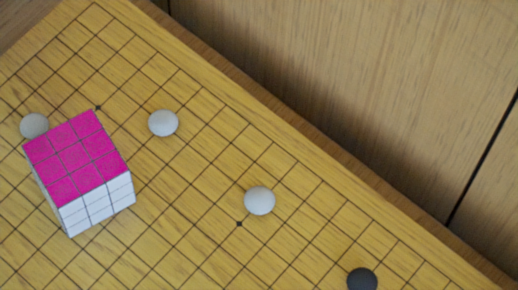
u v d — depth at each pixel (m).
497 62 0.626
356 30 0.719
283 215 0.740
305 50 0.796
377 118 0.794
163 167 0.753
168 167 0.754
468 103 0.684
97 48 0.797
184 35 0.879
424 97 0.720
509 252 0.799
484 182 0.747
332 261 0.725
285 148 0.764
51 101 0.775
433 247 0.732
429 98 0.716
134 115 0.772
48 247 0.723
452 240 0.802
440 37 0.651
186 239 0.729
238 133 0.768
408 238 0.735
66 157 0.691
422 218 0.810
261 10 0.798
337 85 0.801
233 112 0.776
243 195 0.746
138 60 0.794
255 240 0.730
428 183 0.813
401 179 0.842
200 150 0.761
